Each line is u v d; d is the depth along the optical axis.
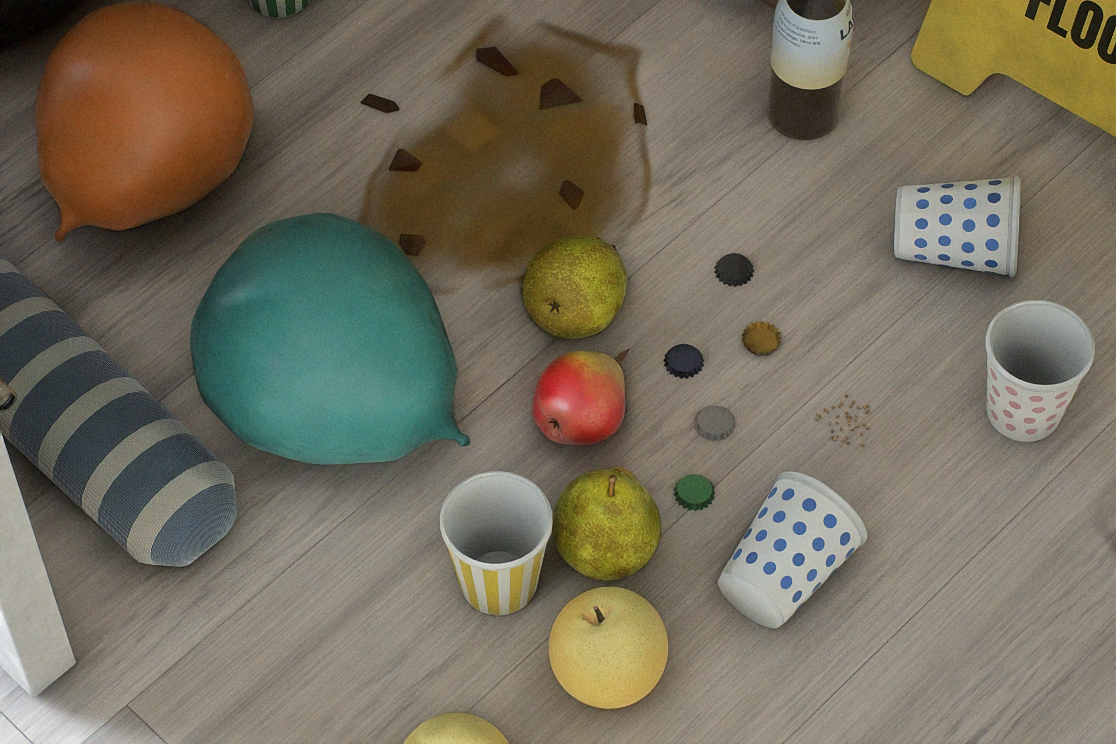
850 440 2.079
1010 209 2.107
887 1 2.316
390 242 2.011
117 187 2.093
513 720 1.953
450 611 2.001
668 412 2.093
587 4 2.316
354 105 2.258
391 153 2.231
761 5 2.314
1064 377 2.067
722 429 2.078
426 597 2.007
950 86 2.260
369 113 2.253
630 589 2.010
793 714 1.954
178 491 1.975
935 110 2.252
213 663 1.979
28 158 2.230
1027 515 2.042
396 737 1.946
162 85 2.075
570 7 2.314
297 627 1.994
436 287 2.158
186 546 1.984
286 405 1.951
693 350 2.117
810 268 2.166
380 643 1.987
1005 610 1.999
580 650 1.903
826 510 1.965
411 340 1.968
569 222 2.191
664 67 2.278
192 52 2.093
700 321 2.139
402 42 2.294
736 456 2.072
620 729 1.948
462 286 2.158
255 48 2.292
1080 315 2.140
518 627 1.993
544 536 1.927
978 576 2.014
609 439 2.080
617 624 1.899
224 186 2.213
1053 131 2.239
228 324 1.952
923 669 1.973
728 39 2.294
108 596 2.009
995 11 2.190
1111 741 1.941
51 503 2.052
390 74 2.276
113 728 1.951
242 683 1.970
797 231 2.186
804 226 2.188
